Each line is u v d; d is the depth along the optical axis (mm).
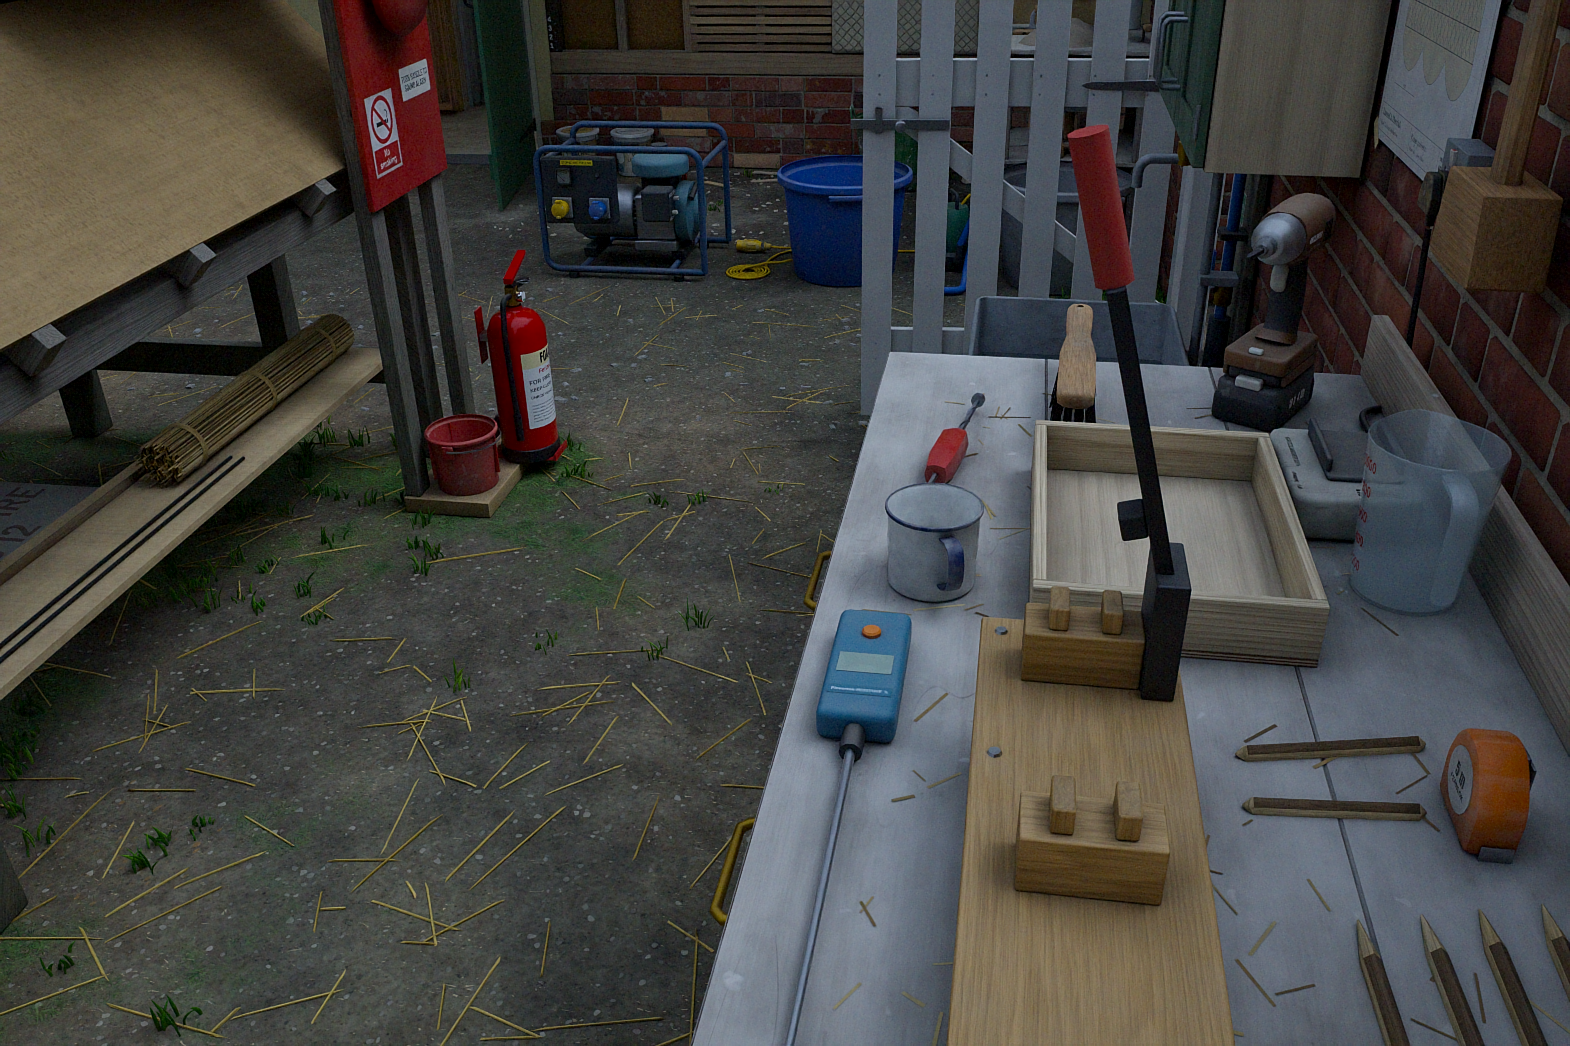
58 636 2143
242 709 2470
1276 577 1174
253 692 2511
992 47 2995
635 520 3106
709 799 2222
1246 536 1241
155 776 2298
